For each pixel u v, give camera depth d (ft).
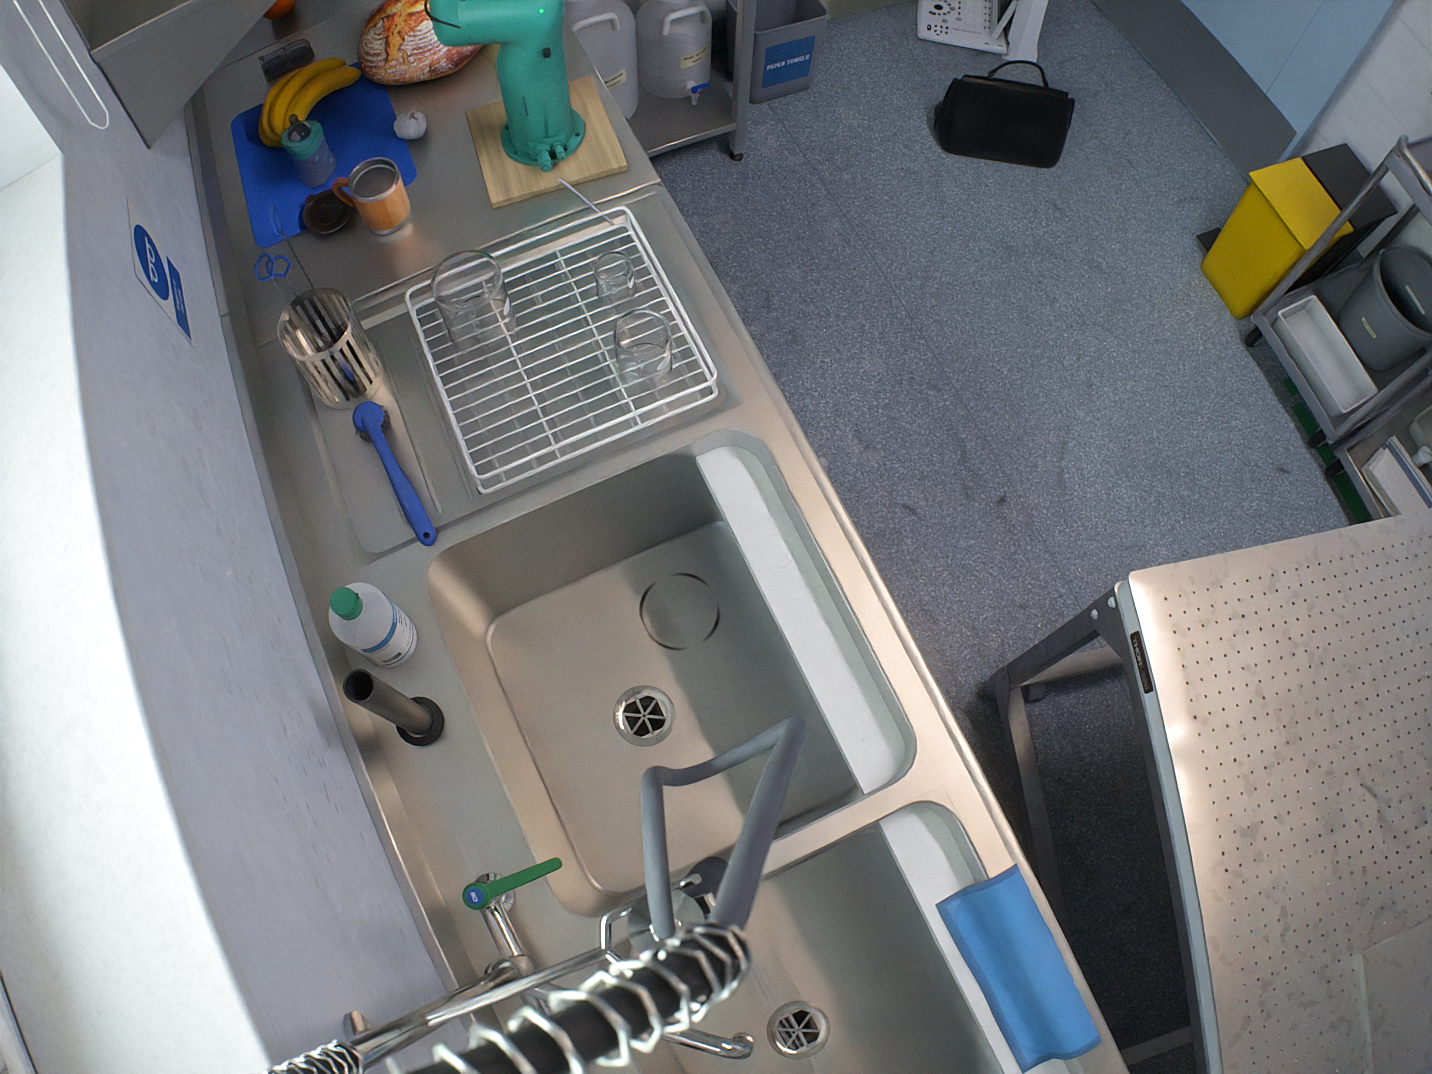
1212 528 7.279
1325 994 3.718
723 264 7.876
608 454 4.118
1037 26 8.322
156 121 3.329
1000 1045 3.502
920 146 8.393
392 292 4.328
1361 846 3.961
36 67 2.241
